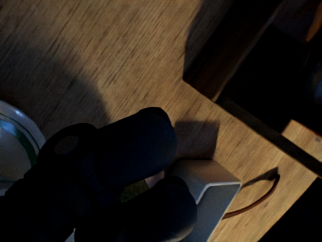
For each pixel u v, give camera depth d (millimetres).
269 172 690
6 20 277
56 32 306
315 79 396
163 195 157
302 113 484
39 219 138
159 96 416
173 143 149
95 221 162
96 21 323
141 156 145
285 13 469
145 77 389
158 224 155
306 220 2475
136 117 149
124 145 145
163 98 421
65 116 351
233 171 603
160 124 148
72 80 337
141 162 145
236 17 417
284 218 2445
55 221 140
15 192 142
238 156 590
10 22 280
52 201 141
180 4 371
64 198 142
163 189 159
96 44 334
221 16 415
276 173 711
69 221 144
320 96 400
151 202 157
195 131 488
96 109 370
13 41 288
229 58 408
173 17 374
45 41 304
